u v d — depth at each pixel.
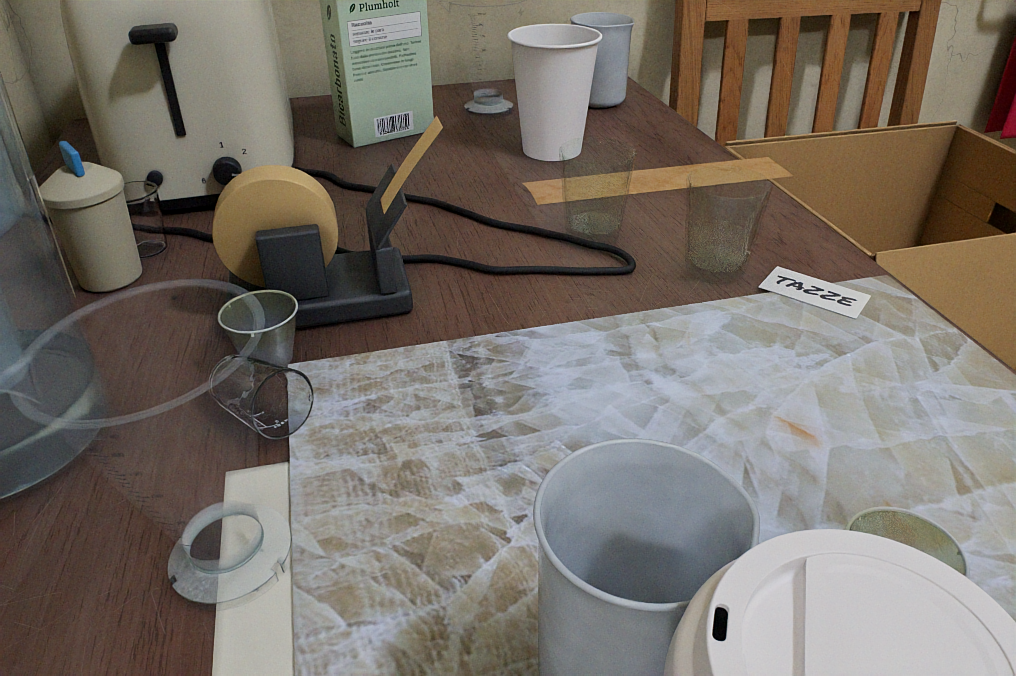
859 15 1.094
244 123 0.633
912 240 1.122
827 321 0.508
